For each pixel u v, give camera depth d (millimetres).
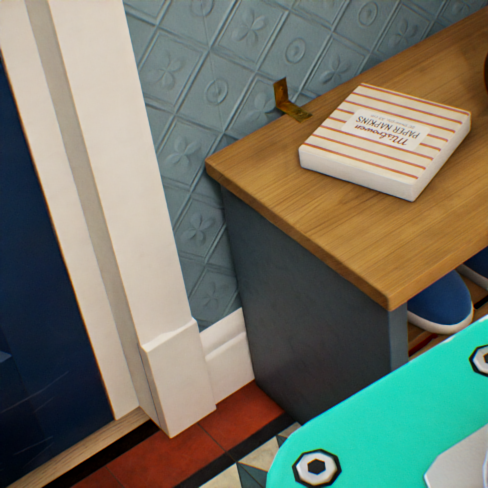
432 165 1352
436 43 1599
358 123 1420
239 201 1469
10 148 1364
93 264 1546
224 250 1607
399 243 1289
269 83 1498
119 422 1733
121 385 1704
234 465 1648
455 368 127
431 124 1400
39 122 1372
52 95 1357
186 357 1629
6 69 1307
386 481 117
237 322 1686
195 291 1611
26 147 1378
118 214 1428
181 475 1645
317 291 1407
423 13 1621
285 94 1522
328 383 1522
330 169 1386
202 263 1591
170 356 1606
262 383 1736
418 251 1275
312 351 1514
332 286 1365
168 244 1499
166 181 1470
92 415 1697
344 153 1377
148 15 1319
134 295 1520
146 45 1339
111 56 1290
